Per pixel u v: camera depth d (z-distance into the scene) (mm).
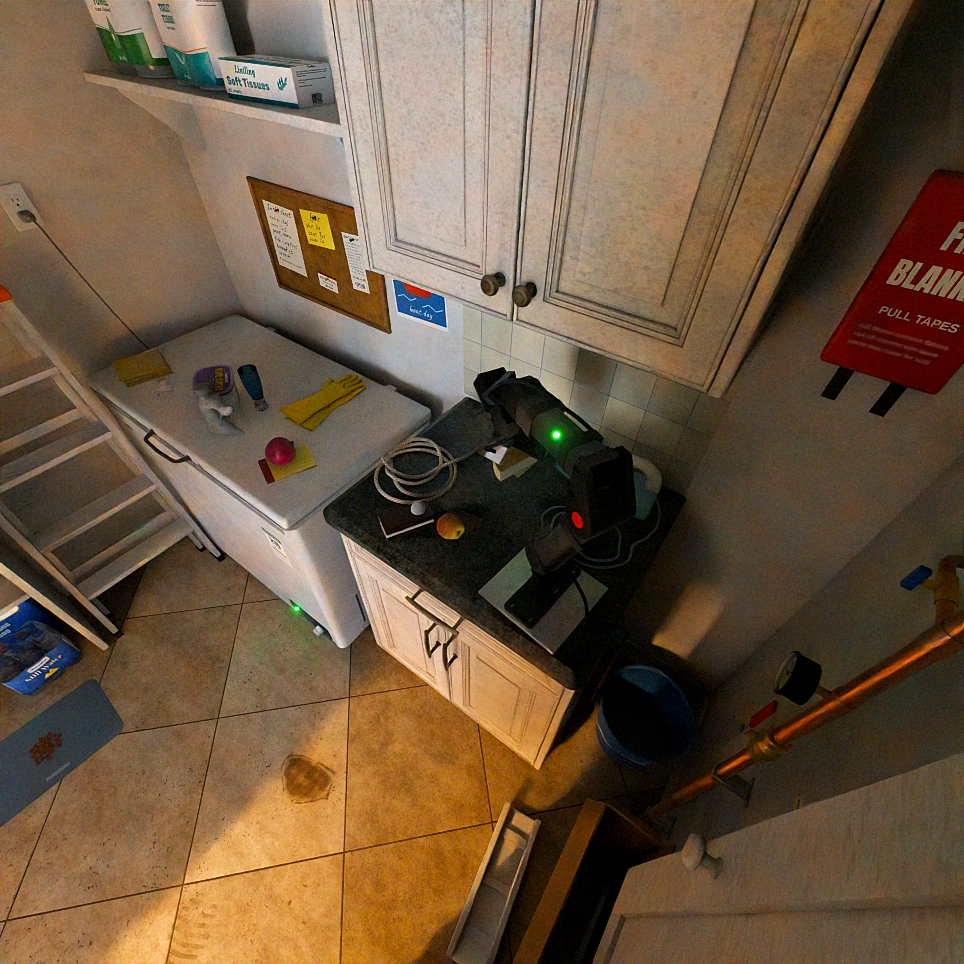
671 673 1742
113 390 1574
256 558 1726
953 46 585
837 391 864
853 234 742
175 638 1861
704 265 580
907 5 380
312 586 1473
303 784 1532
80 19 1312
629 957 594
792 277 814
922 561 769
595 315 703
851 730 715
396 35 633
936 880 228
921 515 854
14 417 1578
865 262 754
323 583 1485
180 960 1251
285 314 1875
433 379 1568
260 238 1674
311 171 1341
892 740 613
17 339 1429
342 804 1498
